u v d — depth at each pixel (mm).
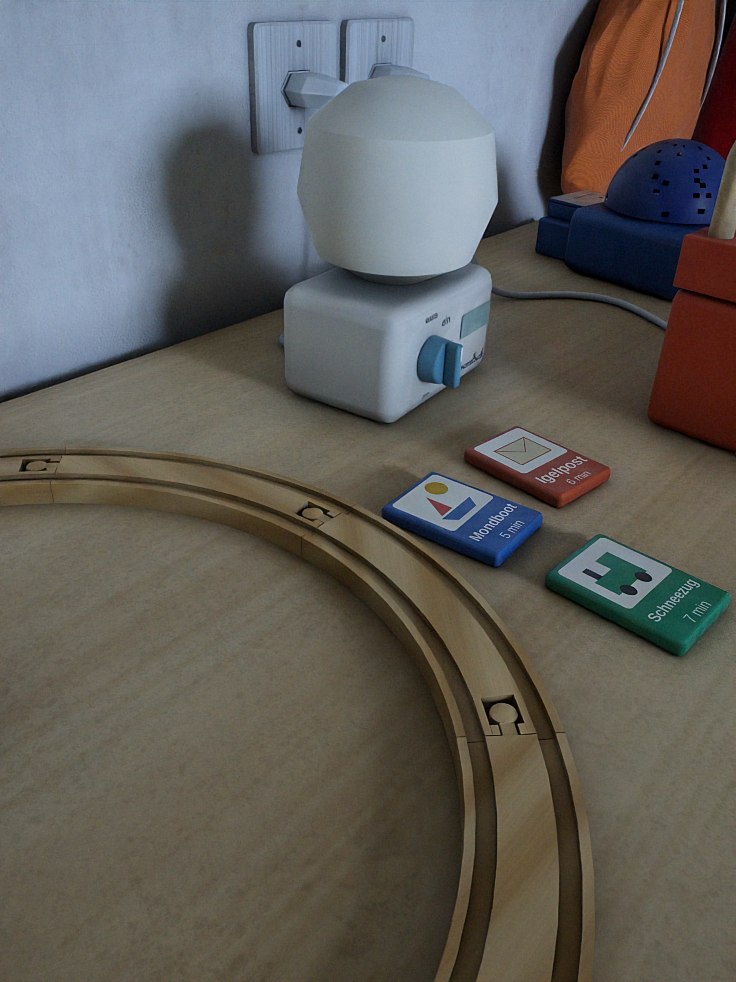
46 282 567
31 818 288
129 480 454
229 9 599
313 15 658
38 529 429
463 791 290
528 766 299
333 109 488
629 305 734
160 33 565
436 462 502
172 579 399
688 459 517
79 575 399
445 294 539
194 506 440
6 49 495
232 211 666
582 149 946
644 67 918
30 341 573
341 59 694
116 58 548
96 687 340
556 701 343
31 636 363
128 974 246
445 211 483
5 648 357
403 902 268
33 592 388
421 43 763
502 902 256
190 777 305
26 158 527
